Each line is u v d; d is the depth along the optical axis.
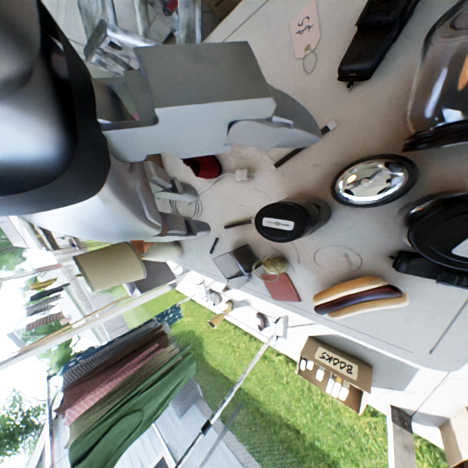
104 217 0.058
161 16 0.705
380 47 0.161
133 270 0.489
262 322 1.582
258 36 0.244
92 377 1.077
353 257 0.272
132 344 1.243
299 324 1.347
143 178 0.087
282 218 0.209
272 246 0.370
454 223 0.122
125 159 0.059
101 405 0.914
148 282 1.757
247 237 0.409
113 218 0.061
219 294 2.010
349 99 0.208
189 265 0.674
